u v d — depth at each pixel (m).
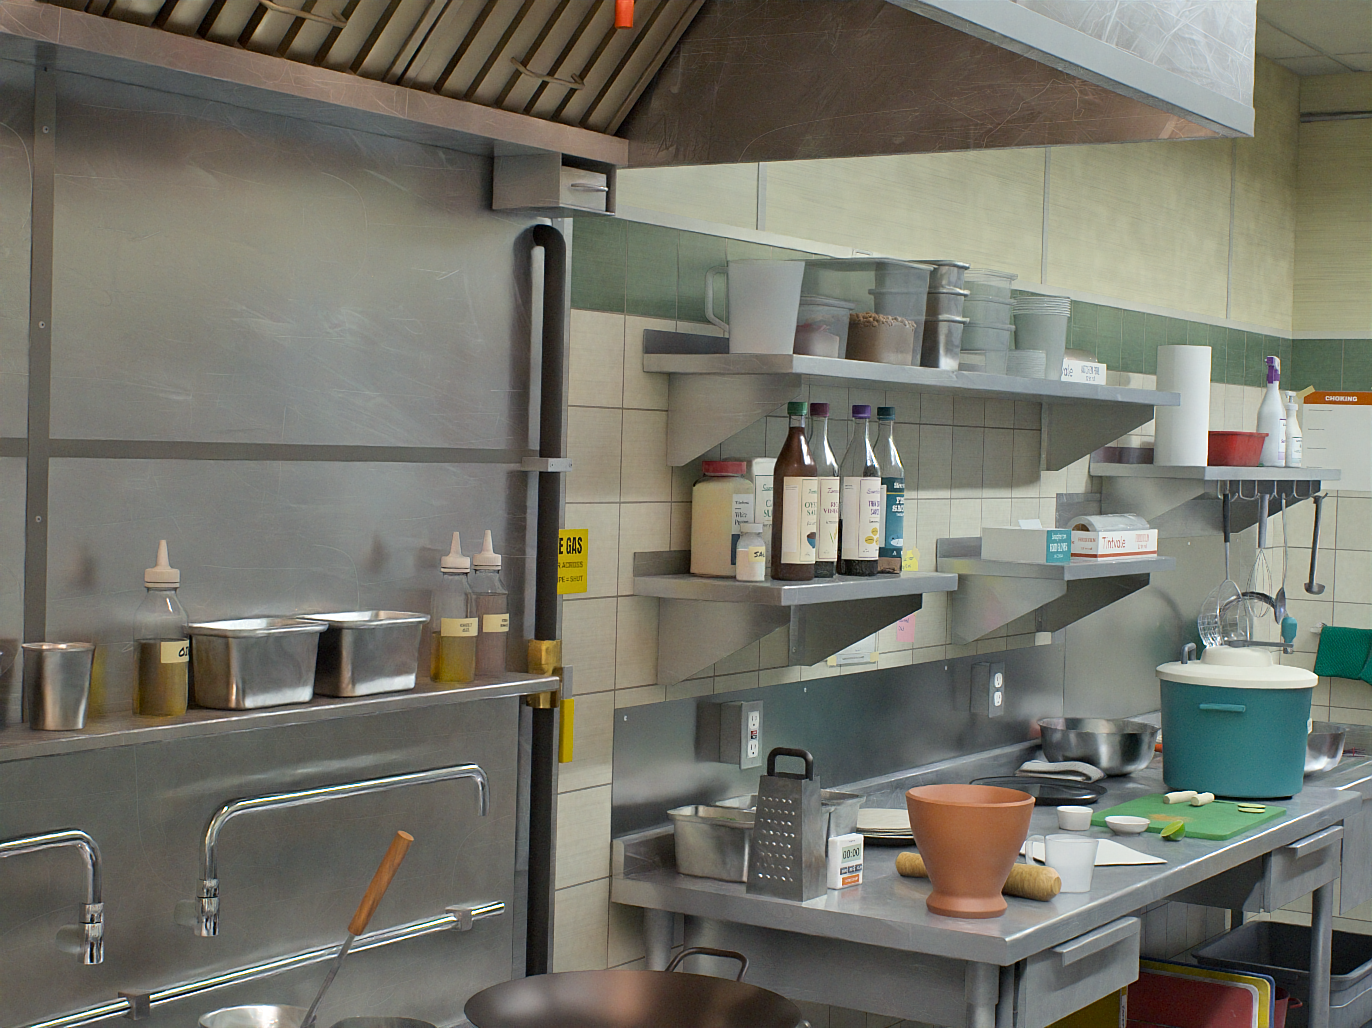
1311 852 4.457
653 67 3.200
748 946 3.531
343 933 2.898
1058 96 2.895
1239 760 4.515
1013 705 4.856
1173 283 5.578
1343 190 6.308
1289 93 6.289
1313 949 4.697
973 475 4.640
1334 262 6.324
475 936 3.135
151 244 2.649
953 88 2.976
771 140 3.128
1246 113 2.748
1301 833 4.355
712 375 3.596
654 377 3.610
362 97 2.761
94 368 2.582
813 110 3.092
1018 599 4.494
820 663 4.118
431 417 3.104
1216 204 5.819
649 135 3.239
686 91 3.204
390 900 2.975
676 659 3.628
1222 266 5.878
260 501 2.823
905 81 3.014
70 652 2.440
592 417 3.467
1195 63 2.596
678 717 3.711
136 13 2.457
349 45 2.730
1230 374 5.966
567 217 3.272
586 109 3.163
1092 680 5.231
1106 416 4.865
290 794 2.724
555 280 3.268
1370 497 6.277
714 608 3.587
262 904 2.767
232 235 2.762
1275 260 6.245
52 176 2.515
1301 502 6.383
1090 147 5.094
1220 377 5.900
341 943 2.865
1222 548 5.965
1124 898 3.569
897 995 3.389
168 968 2.635
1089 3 2.325
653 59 3.193
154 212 2.651
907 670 4.417
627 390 3.546
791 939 3.488
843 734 4.202
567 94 3.135
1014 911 3.376
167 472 2.686
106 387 2.598
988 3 2.115
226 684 2.659
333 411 2.932
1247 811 4.305
